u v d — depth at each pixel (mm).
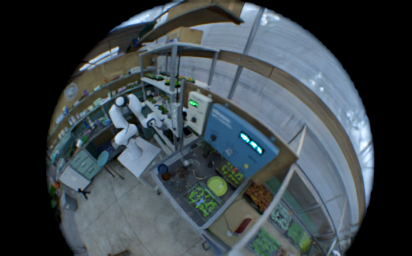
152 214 1331
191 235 1295
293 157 314
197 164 1074
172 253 1059
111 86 873
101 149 1369
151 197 1474
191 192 862
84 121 711
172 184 906
